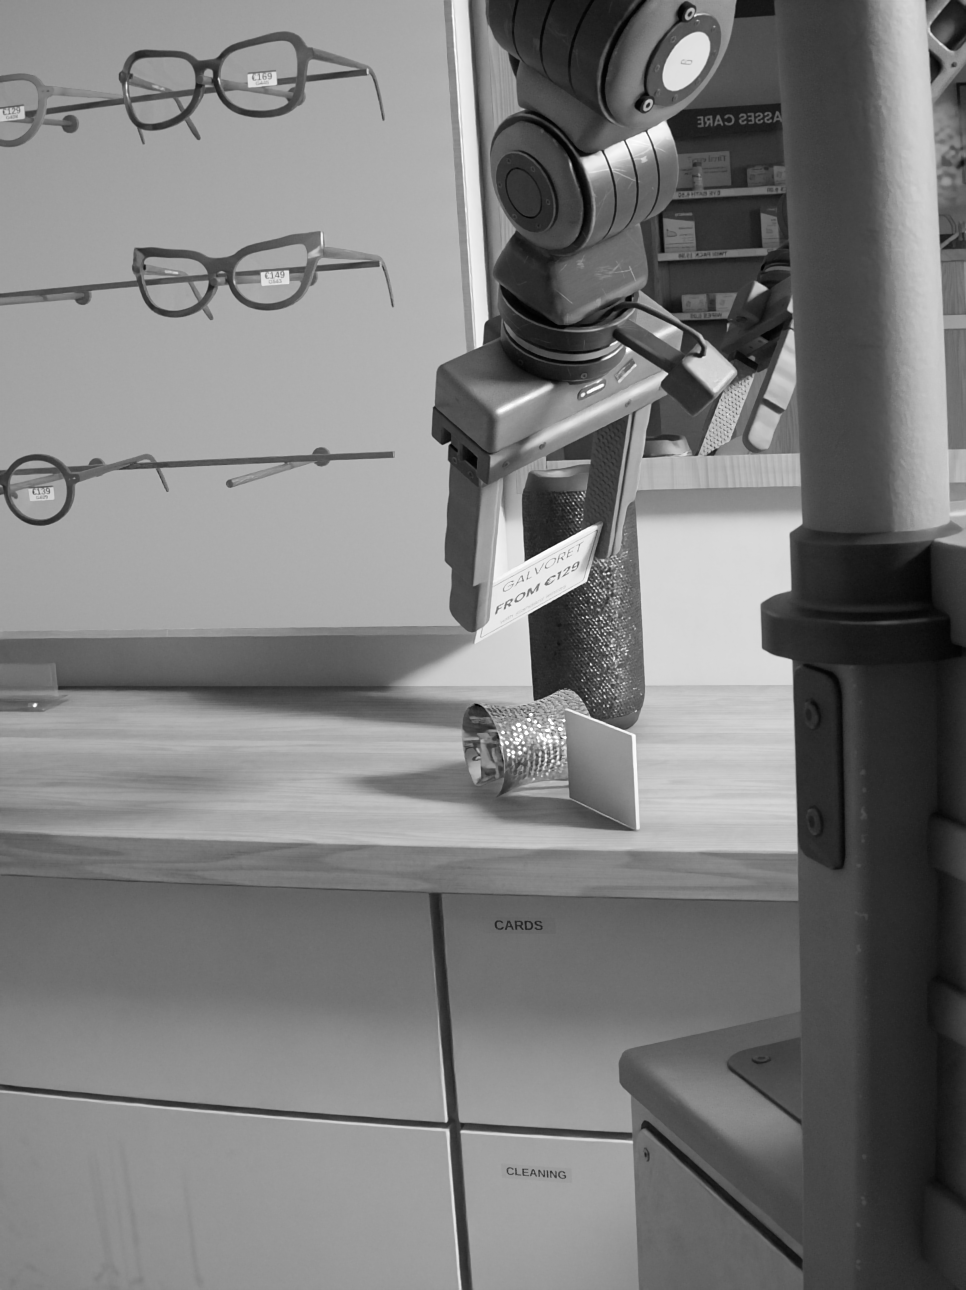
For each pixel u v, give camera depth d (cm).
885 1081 41.6
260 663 154.6
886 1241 42.4
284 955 115.7
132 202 144.4
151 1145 121.3
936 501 39.8
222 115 141.0
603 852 105.4
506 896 110.8
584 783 113.3
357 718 141.0
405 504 143.1
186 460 139.7
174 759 131.8
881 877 40.7
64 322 148.0
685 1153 65.4
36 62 144.3
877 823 40.5
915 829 40.8
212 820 115.8
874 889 40.7
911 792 40.6
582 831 108.7
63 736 141.0
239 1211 120.5
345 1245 118.8
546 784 119.3
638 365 98.2
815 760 41.4
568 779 115.3
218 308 144.2
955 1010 40.6
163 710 147.9
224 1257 121.6
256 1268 121.1
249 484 146.3
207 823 115.2
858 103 37.8
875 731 40.1
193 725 142.0
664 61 79.3
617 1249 113.5
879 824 40.5
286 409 144.3
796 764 42.2
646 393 100.5
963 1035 40.4
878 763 40.2
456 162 136.8
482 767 120.4
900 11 37.7
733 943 107.5
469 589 104.6
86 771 129.8
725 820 108.9
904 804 40.6
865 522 39.5
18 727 145.0
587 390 96.5
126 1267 124.0
